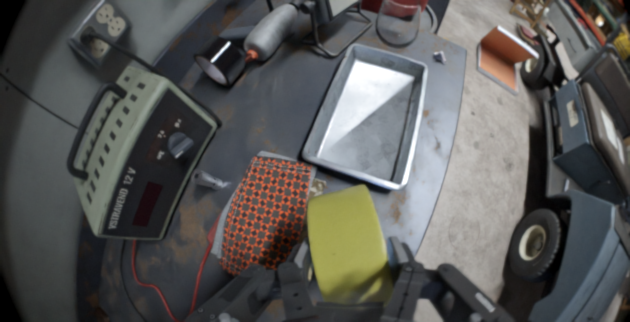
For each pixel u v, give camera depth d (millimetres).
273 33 342
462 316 63
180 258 287
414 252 265
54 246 146
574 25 424
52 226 148
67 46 109
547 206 993
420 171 297
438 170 295
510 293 868
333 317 70
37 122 94
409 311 62
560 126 799
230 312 72
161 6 260
